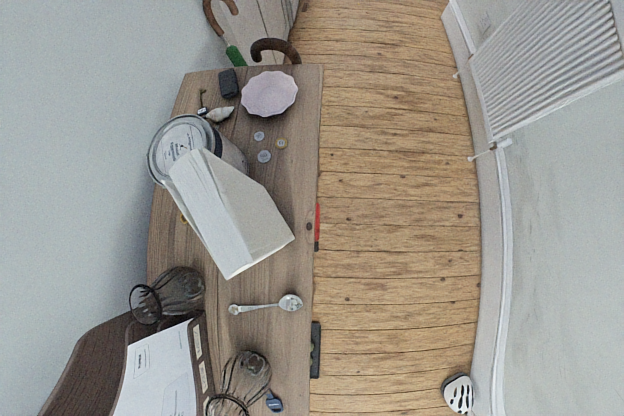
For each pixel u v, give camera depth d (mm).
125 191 278
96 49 199
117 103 239
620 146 459
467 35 1115
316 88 351
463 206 1114
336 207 1115
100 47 203
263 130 337
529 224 771
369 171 1149
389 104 1225
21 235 158
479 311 1001
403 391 928
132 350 173
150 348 193
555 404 571
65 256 182
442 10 1414
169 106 367
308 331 282
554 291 600
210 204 136
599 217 490
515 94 749
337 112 1214
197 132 215
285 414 254
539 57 599
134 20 237
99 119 214
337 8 1392
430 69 1279
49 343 178
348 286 1043
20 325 164
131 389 168
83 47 189
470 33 1095
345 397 926
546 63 579
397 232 1091
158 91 326
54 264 174
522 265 783
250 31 717
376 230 1093
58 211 176
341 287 1042
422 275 1050
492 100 909
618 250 455
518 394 668
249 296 291
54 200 173
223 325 282
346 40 1321
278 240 214
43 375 180
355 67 1275
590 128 514
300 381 267
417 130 1195
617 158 462
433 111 1219
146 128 313
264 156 327
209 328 281
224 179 159
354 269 1059
